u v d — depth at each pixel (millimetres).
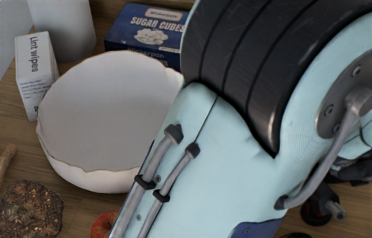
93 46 1430
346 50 382
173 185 450
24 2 1559
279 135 412
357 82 404
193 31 425
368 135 814
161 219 458
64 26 1353
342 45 380
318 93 389
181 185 445
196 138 435
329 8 383
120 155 1238
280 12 392
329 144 436
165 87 1280
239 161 425
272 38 390
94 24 1479
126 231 481
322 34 377
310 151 426
